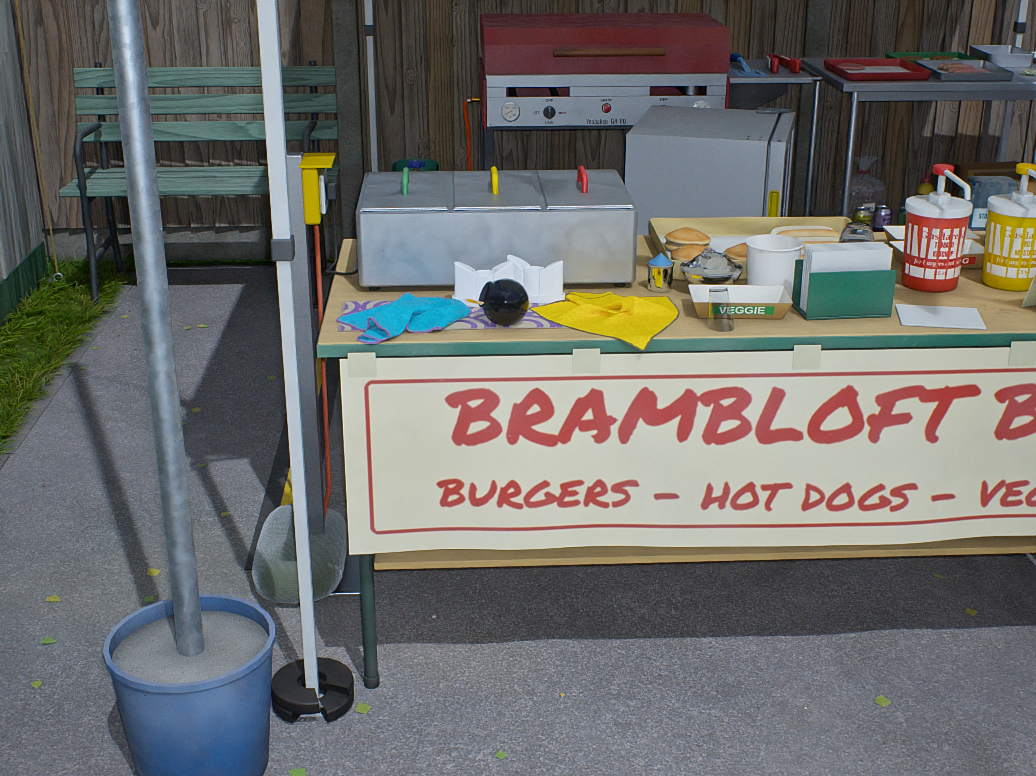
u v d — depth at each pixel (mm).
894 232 3033
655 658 2862
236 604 2539
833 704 2709
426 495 2532
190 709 2307
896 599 3088
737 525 2590
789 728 2634
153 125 5132
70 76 5288
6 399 4199
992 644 2913
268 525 3232
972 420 2534
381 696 2732
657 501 2561
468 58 5343
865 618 3012
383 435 2480
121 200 5477
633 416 2494
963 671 2818
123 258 5593
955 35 5409
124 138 2057
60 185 5449
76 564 3233
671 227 3072
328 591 3048
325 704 2653
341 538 3173
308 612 2614
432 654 2875
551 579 3171
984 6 5371
